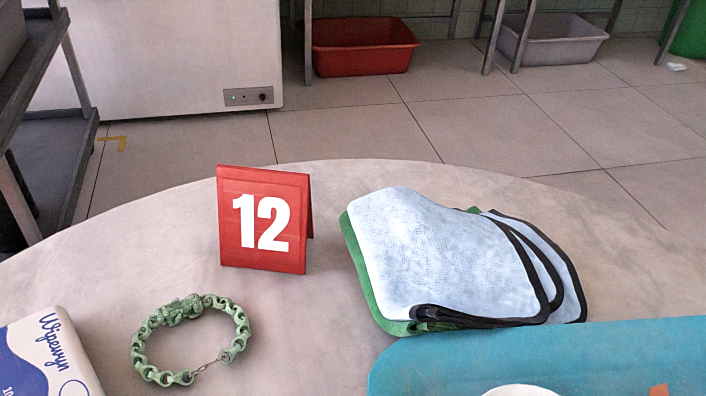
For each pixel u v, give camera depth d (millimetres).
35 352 309
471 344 334
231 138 1884
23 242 1212
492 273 379
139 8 1644
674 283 421
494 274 379
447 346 332
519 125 2093
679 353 351
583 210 491
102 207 1543
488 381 331
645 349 348
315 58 2254
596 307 396
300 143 1886
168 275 395
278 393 324
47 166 1474
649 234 469
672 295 411
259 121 1991
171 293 381
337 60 2262
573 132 2076
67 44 1520
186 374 330
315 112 2072
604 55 2754
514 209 485
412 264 374
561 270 389
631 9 2975
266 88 1936
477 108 2185
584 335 345
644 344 349
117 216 443
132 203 458
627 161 1930
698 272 433
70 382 295
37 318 328
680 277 427
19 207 1063
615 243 456
